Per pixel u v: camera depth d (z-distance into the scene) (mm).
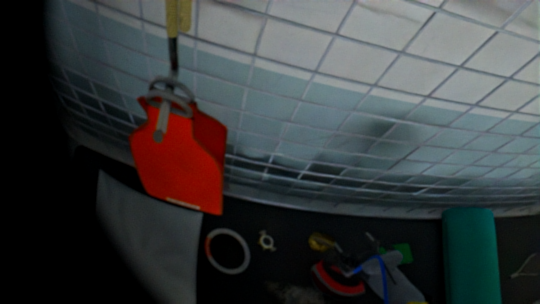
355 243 983
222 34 556
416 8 583
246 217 834
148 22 409
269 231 851
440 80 751
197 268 638
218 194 269
